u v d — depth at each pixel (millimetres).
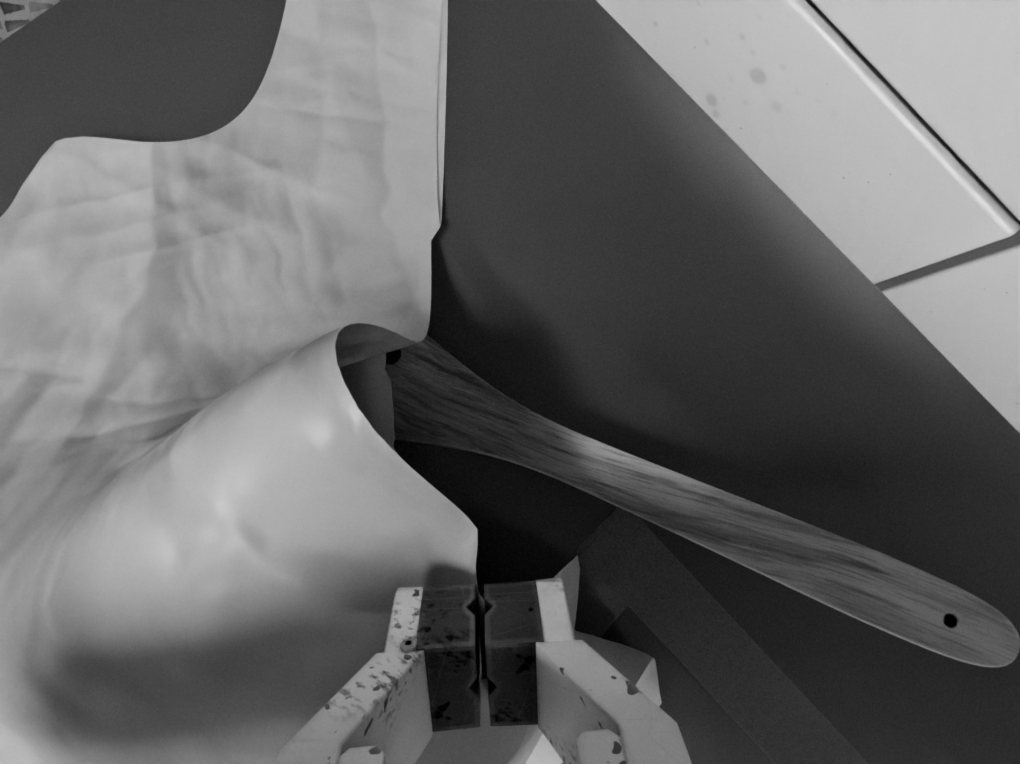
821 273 247
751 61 359
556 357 228
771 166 407
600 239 236
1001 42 258
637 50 249
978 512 243
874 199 363
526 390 225
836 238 409
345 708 83
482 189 232
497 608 102
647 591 221
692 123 248
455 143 233
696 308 238
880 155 339
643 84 247
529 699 98
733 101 391
